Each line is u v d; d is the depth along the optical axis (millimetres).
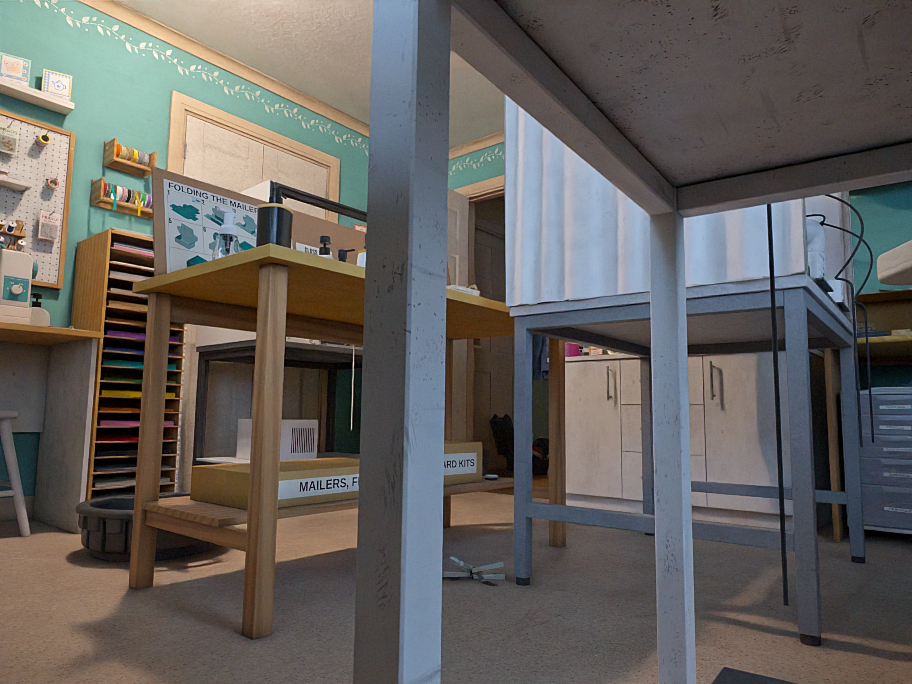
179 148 3206
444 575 1669
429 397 273
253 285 1566
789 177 559
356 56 3393
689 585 584
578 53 395
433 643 267
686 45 385
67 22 2842
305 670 1096
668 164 565
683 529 581
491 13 338
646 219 1531
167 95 3185
